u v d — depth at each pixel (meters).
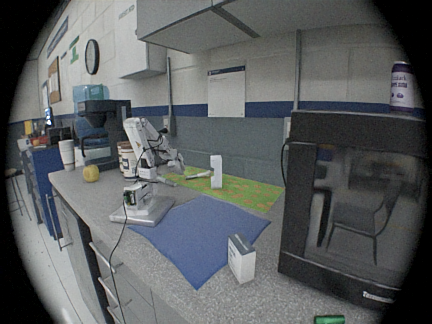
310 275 0.318
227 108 0.903
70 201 0.712
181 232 0.511
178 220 0.567
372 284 0.255
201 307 0.308
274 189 0.783
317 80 0.655
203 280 0.361
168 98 1.111
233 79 0.855
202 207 0.642
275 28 0.644
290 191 0.314
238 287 0.346
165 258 0.419
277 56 0.723
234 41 0.789
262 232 0.509
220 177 0.767
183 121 1.103
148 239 0.480
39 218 2.161
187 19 0.584
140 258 0.416
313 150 0.281
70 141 1.018
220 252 0.436
